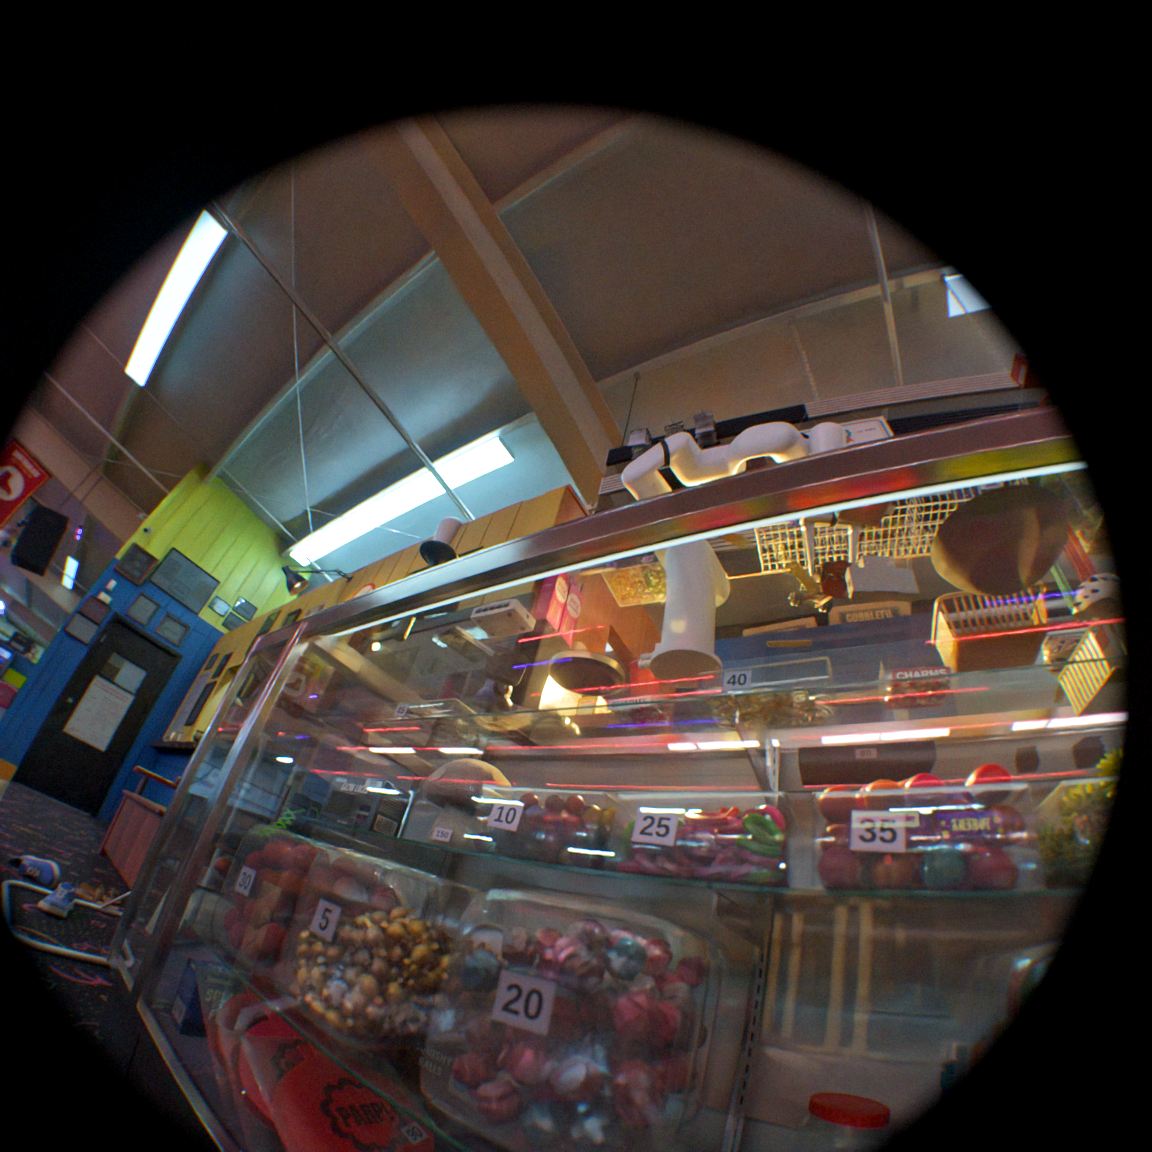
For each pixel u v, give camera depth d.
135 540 4.345
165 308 3.070
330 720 1.539
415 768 1.093
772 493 0.407
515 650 1.802
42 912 1.012
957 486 0.349
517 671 0.984
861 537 1.345
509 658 0.993
